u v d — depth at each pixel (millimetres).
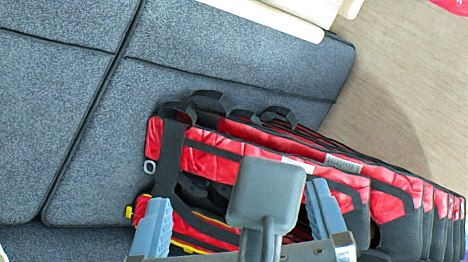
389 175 825
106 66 874
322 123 1367
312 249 188
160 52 918
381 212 847
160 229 241
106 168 958
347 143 1297
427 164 1121
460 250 954
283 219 136
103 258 971
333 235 203
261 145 923
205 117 956
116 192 997
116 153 955
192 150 936
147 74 922
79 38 818
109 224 1053
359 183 824
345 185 832
